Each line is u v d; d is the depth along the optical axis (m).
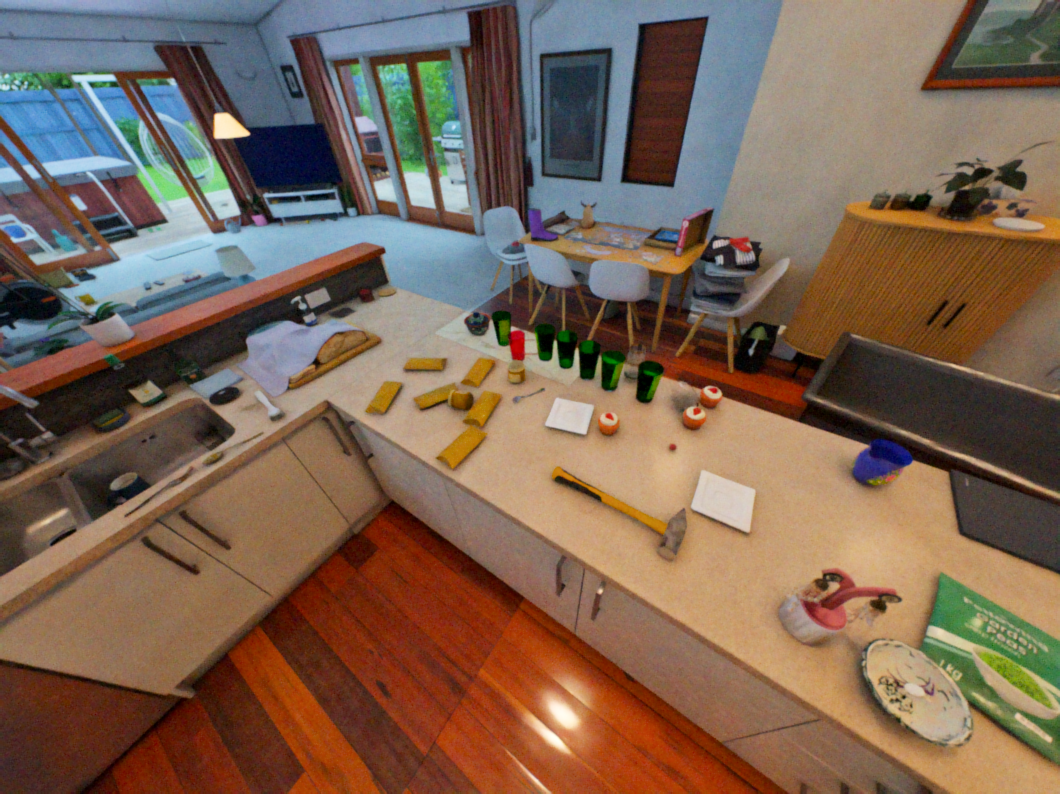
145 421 1.387
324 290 1.914
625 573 0.890
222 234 6.080
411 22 4.226
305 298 1.856
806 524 0.966
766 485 1.060
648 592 0.856
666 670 1.088
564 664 1.484
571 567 1.041
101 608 1.081
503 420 1.302
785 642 0.773
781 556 0.907
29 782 1.085
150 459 1.442
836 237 2.231
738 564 0.896
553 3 3.372
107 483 1.358
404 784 1.250
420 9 4.083
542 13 3.450
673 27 3.067
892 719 0.678
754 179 2.538
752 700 0.876
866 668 0.687
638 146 3.718
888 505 0.998
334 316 1.930
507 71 3.823
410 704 1.408
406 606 1.670
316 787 1.254
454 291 4.120
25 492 1.201
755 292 2.762
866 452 1.016
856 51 1.980
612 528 0.979
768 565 0.892
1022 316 2.201
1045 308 2.132
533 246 2.857
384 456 1.506
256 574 1.473
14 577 0.945
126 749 1.333
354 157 6.034
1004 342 2.309
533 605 1.652
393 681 1.464
